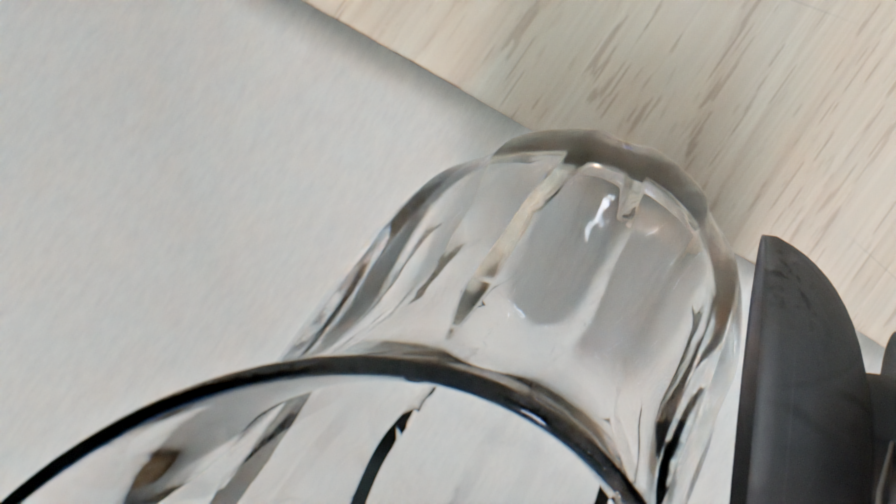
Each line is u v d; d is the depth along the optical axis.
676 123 0.151
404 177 0.152
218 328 0.155
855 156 0.152
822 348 0.072
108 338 0.155
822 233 0.154
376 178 0.152
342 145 0.151
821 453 0.066
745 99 0.151
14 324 0.155
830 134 0.151
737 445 0.098
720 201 0.153
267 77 0.150
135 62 0.150
